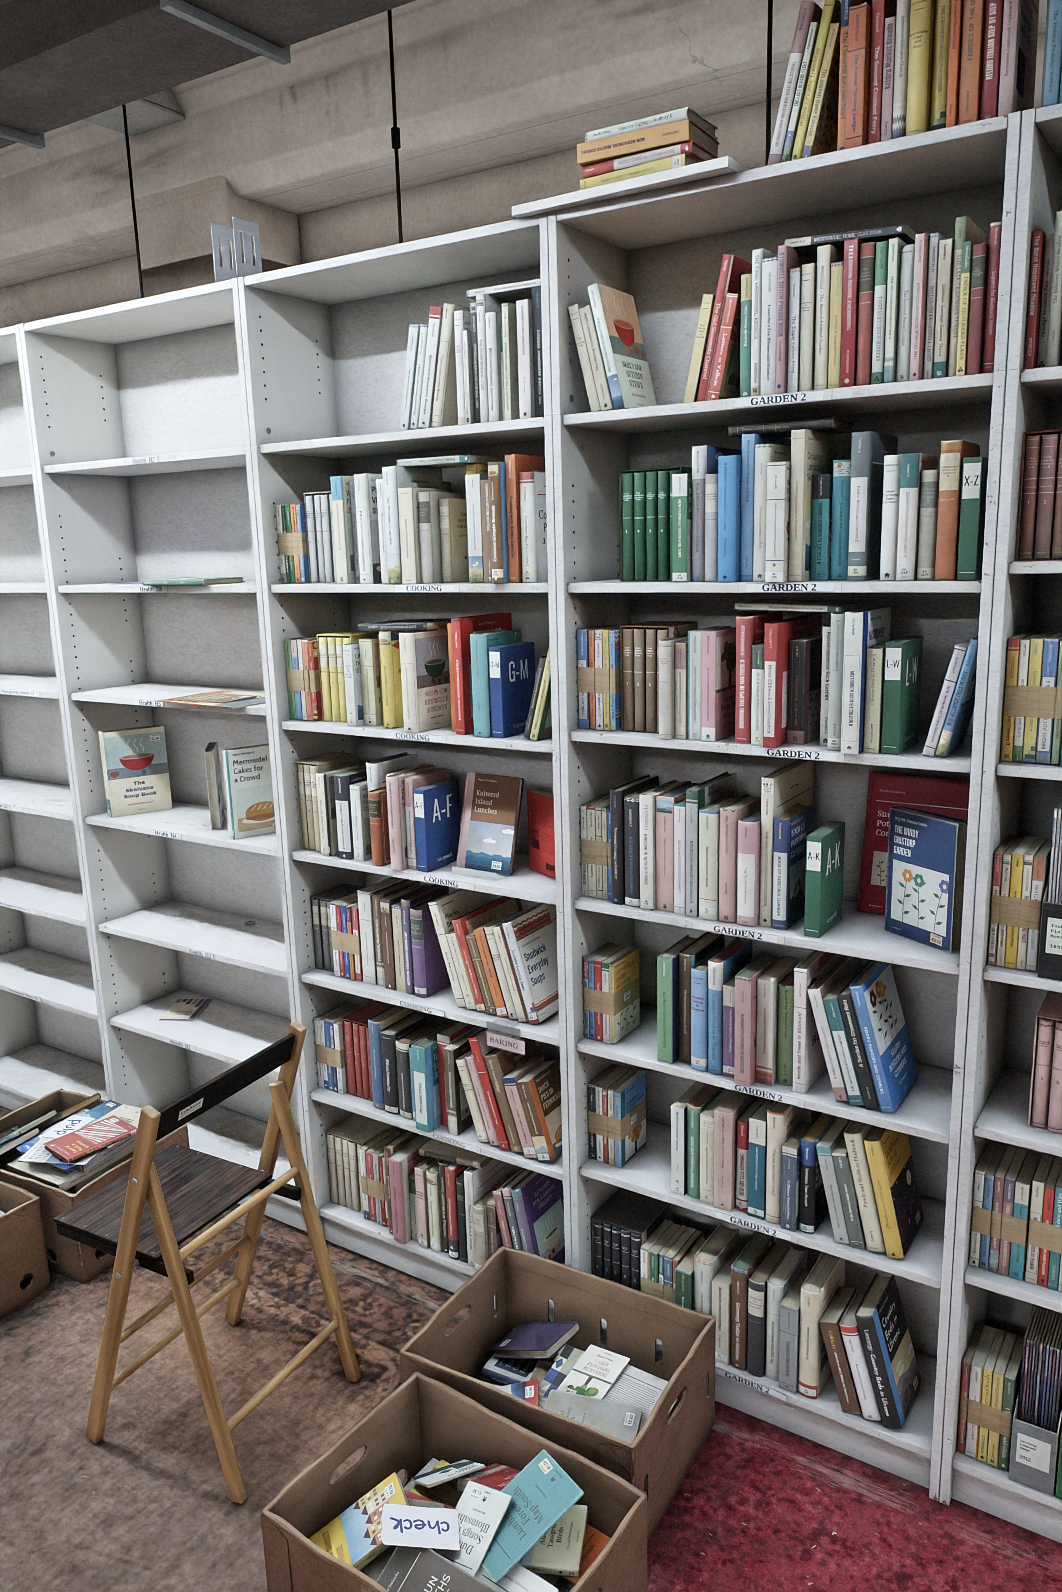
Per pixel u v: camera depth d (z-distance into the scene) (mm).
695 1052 2229
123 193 3407
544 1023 2476
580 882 2324
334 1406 2393
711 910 2152
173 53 2493
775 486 1900
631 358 2110
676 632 2148
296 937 2774
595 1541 1869
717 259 2150
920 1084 2156
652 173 1935
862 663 1891
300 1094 2874
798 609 1955
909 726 1947
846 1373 2190
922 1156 2285
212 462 2758
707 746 2074
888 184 1862
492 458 2327
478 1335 2447
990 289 1684
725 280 1922
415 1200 2765
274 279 2399
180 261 3341
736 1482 2172
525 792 2640
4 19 2518
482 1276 2432
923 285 1736
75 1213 2306
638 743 2151
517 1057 2583
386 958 2673
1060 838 1808
